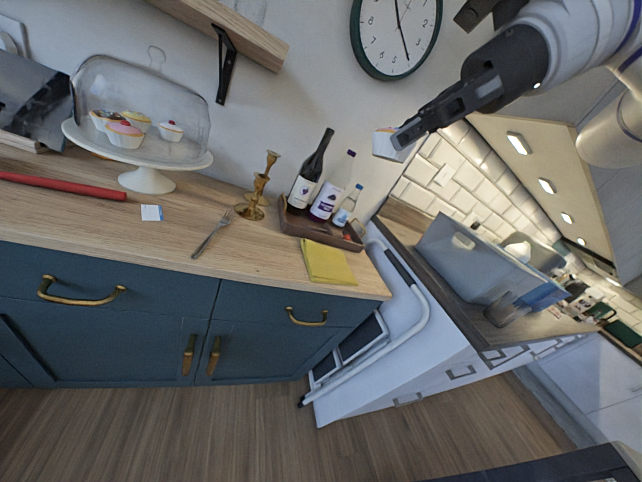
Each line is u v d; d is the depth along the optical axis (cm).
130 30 39.2
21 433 47.7
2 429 46.5
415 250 71.9
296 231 56.4
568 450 136.6
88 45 38.8
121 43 40.1
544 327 73.5
